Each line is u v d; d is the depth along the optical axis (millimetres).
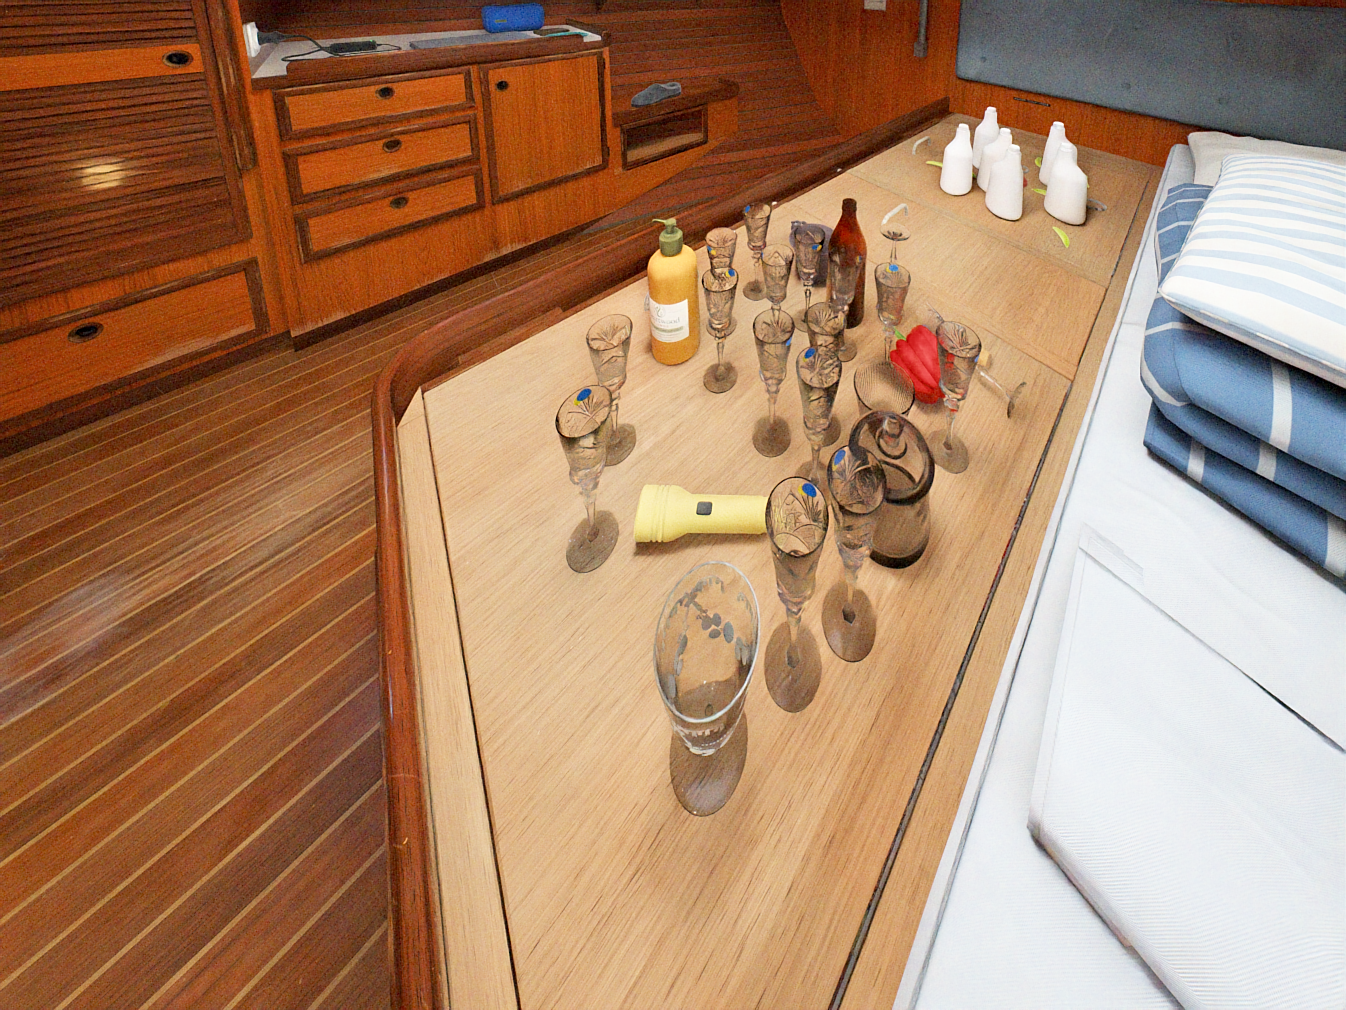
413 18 1754
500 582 457
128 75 987
